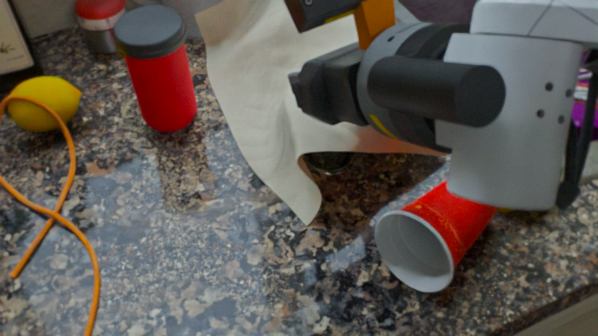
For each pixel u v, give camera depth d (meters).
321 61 0.556
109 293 0.622
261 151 0.731
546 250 0.631
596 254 0.625
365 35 0.528
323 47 0.742
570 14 0.377
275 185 0.697
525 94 0.387
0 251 0.662
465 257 0.629
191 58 0.852
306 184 0.676
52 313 0.612
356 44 0.577
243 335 0.586
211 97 0.800
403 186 0.692
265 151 0.728
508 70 0.389
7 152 0.753
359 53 0.552
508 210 0.659
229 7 0.861
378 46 0.495
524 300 0.596
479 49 0.402
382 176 0.702
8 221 0.687
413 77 0.399
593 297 0.757
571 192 0.414
